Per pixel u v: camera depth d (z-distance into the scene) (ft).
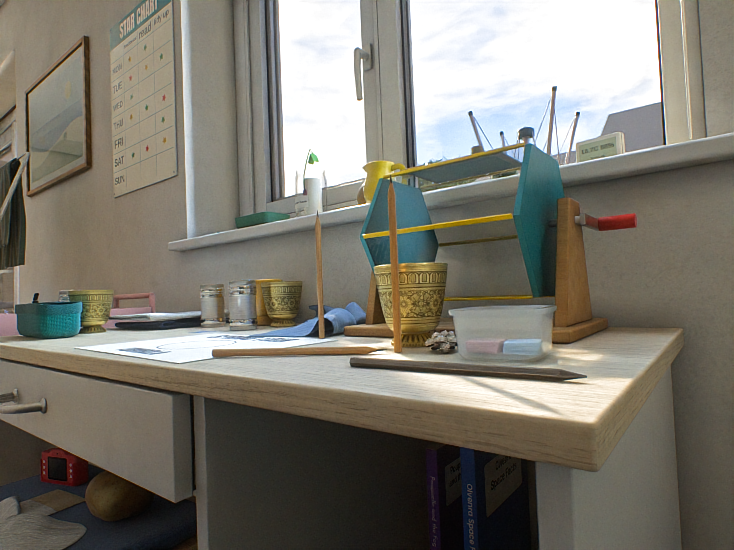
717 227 1.855
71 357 1.811
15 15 7.561
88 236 5.736
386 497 1.987
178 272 4.416
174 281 4.462
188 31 4.434
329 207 3.988
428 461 2.033
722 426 1.846
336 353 1.458
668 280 1.959
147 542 1.922
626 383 0.879
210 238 3.852
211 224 4.526
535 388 0.868
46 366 1.994
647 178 2.006
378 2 3.654
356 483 1.837
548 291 1.781
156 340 2.243
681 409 1.931
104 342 2.295
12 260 5.433
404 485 2.098
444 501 2.038
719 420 1.852
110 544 1.890
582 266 1.822
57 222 6.395
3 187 5.221
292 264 3.418
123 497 2.004
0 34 8.094
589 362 1.133
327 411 0.952
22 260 5.155
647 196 2.006
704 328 1.882
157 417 1.377
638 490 1.145
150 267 4.757
